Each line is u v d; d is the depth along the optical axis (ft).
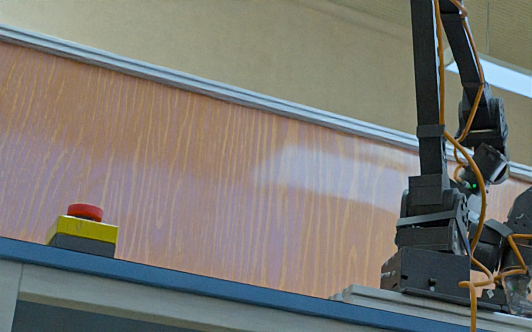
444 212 4.710
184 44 19.967
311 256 8.605
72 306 3.781
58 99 8.028
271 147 8.756
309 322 4.114
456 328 4.380
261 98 8.764
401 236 4.659
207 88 8.541
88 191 7.907
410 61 22.640
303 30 21.467
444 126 4.823
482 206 4.736
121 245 7.893
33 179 7.743
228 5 20.738
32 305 4.194
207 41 20.242
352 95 21.583
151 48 19.587
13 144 7.757
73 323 4.423
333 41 21.765
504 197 9.728
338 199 8.896
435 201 4.790
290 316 4.085
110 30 19.276
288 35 21.241
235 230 8.365
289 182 8.729
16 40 7.949
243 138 8.660
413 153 9.408
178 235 8.128
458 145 4.781
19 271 3.663
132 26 19.529
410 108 22.242
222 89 8.628
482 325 4.492
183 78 8.494
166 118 8.396
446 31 5.589
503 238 5.934
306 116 8.899
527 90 17.819
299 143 8.893
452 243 4.579
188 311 3.900
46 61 8.081
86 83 8.175
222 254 8.248
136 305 3.816
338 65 21.640
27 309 4.253
